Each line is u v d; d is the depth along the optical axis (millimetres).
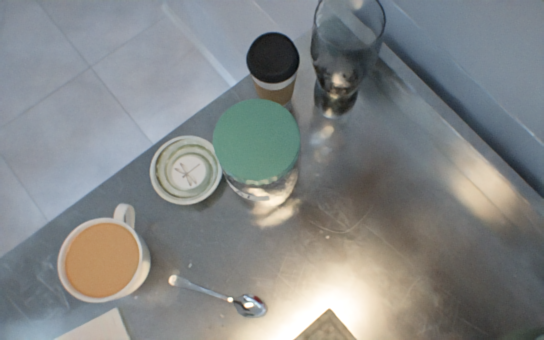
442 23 503
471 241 543
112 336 508
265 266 536
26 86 1568
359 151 575
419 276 532
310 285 529
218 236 545
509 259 537
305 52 614
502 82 488
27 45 1612
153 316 520
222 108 591
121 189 562
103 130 1523
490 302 524
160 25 1634
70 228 548
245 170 441
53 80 1574
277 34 496
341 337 510
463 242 543
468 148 518
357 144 577
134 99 1554
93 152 1501
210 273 533
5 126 1527
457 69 535
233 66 1431
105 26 1633
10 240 1422
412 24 548
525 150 532
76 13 1648
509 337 513
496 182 517
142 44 1613
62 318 520
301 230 547
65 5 1658
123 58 1597
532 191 498
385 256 539
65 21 1639
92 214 553
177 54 1601
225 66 1523
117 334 508
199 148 563
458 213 553
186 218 552
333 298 525
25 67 1588
